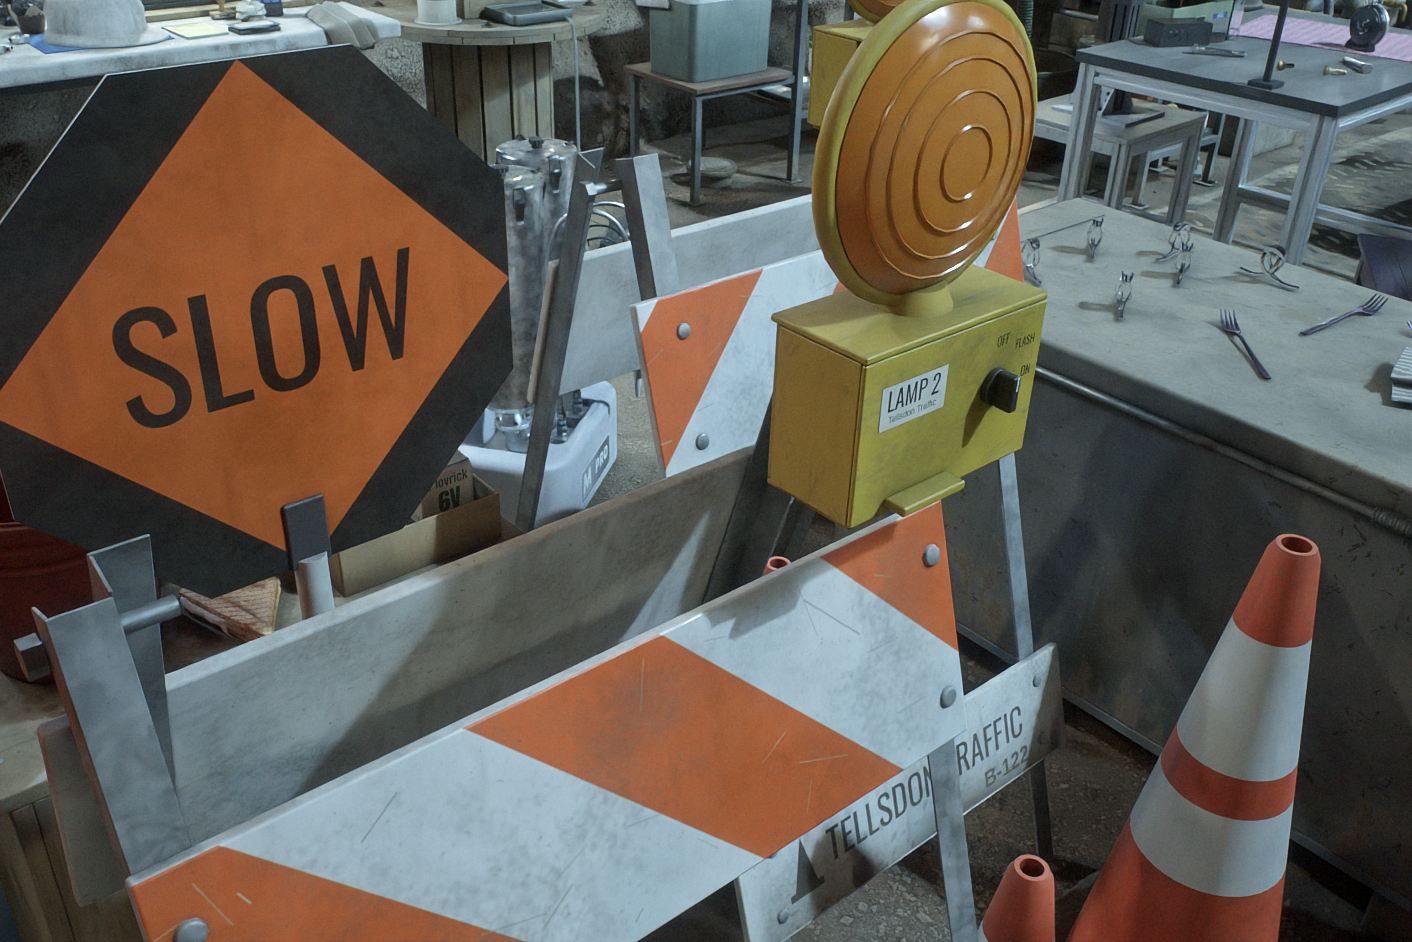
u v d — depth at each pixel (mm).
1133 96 4853
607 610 1062
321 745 924
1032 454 1998
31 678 640
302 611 1222
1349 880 1904
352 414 1170
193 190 996
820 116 1631
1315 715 1755
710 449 1382
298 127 1030
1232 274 2171
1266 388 1793
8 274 934
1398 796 1697
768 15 4416
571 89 4869
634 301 1519
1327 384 1810
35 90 2981
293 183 1046
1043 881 1250
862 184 734
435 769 743
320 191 1064
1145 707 1979
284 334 1094
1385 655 1650
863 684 960
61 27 3053
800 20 4445
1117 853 1550
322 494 1181
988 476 2083
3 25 3246
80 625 625
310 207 1064
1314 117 2916
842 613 936
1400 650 1633
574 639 1059
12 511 1005
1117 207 3706
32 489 1008
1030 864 1277
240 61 980
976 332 822
